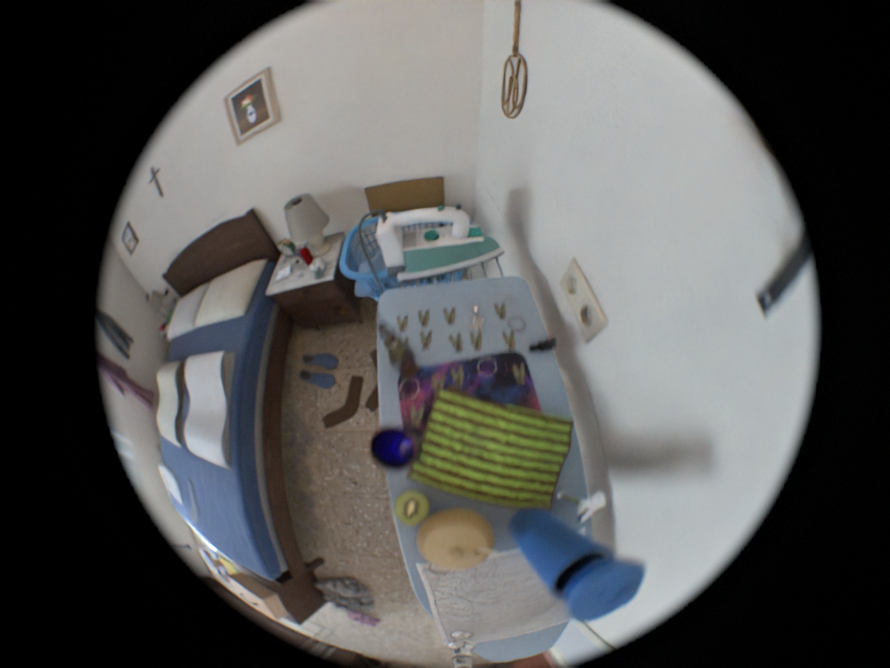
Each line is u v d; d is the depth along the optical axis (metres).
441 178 0.906
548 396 0.379
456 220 0.431
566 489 0.295
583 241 0.354
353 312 1.232
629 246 0.247
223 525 0.310
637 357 0.263
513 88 0.354
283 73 0.238
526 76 0.282
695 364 0.158
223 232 0.754
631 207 0.220
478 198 1.031
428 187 0.939
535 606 0.158
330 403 1.188
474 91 0.573
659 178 0.153
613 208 0.256
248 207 0.753
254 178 0.635
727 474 0.070
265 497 0.587
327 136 0.628
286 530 0.562
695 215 0.124
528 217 0.555
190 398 0.586
